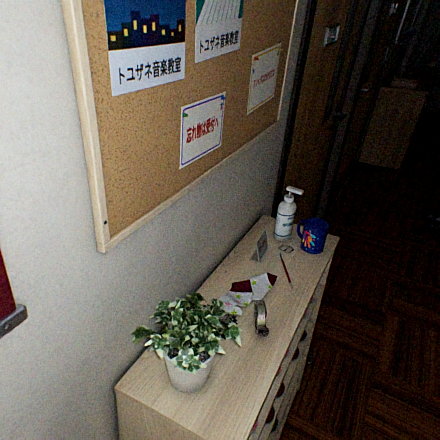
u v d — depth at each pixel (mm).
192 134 865
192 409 862
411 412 1897
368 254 2940
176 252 996
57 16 511
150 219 802
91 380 823
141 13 621
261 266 1297
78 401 805
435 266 2872
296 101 1518
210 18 800
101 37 564
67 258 646
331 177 3024
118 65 605
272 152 1481
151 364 949
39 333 644
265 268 1289
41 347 659
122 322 862
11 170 511
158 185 802
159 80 705
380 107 3988
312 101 1803
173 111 774
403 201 3700
